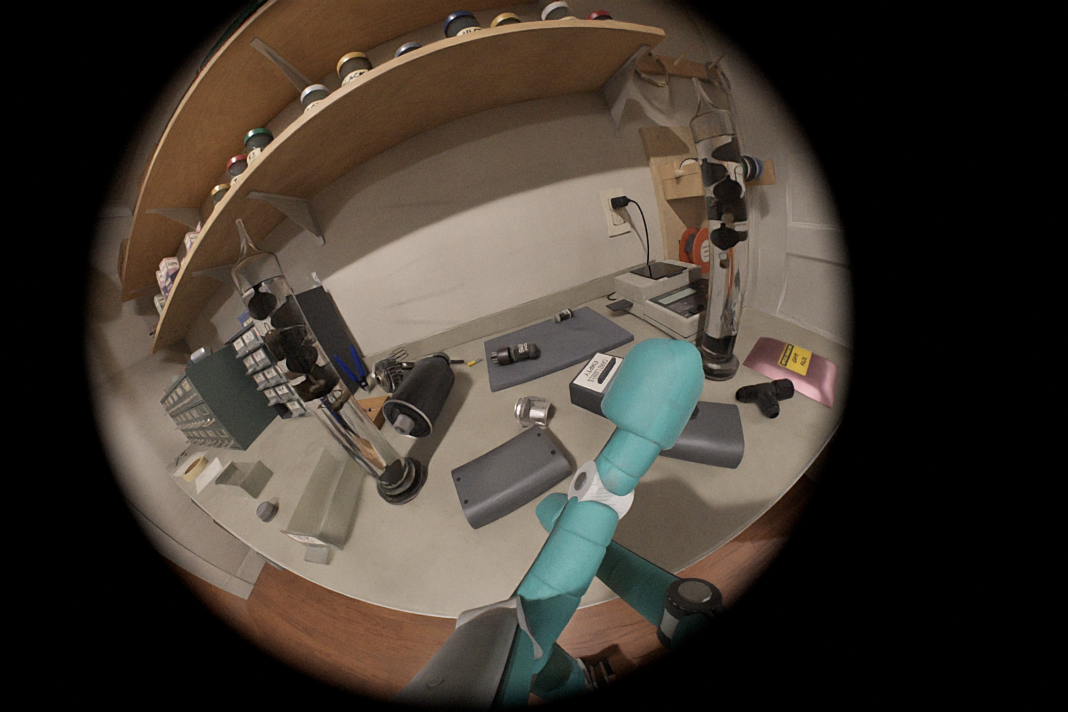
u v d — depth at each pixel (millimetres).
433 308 513
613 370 216
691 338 215
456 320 523
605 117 323
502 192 411
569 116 333
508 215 430
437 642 288
